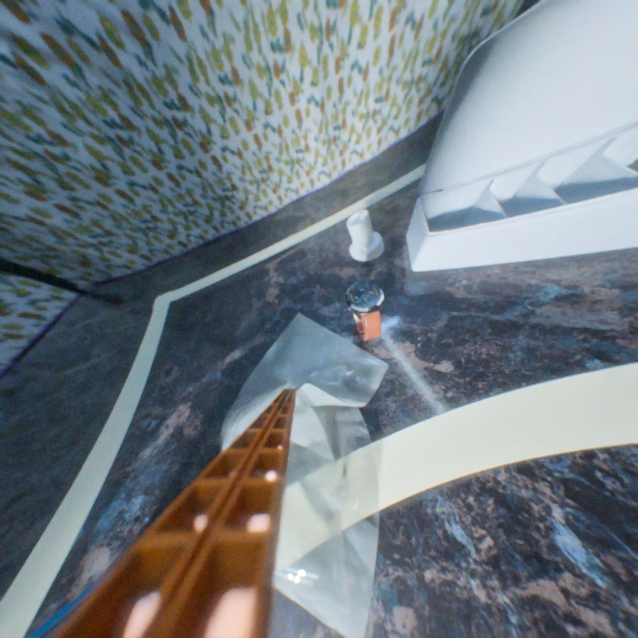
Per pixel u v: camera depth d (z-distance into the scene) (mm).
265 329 307
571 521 148
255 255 451
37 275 497
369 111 483
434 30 450
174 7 330
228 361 291
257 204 525
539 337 201
